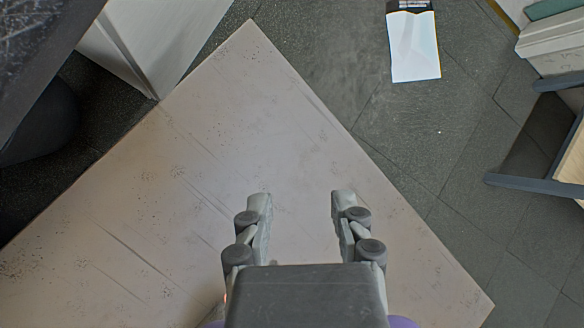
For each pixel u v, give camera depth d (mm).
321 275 70
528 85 1448
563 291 1663
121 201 271
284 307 62
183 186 286
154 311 287
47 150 765
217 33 989
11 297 251
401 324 82
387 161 1236
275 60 303
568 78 1325
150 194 278
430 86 1271
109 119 914
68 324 266
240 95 295
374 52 1175
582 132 1158
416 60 1226
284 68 307
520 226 1513
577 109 1527
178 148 282
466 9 1295
